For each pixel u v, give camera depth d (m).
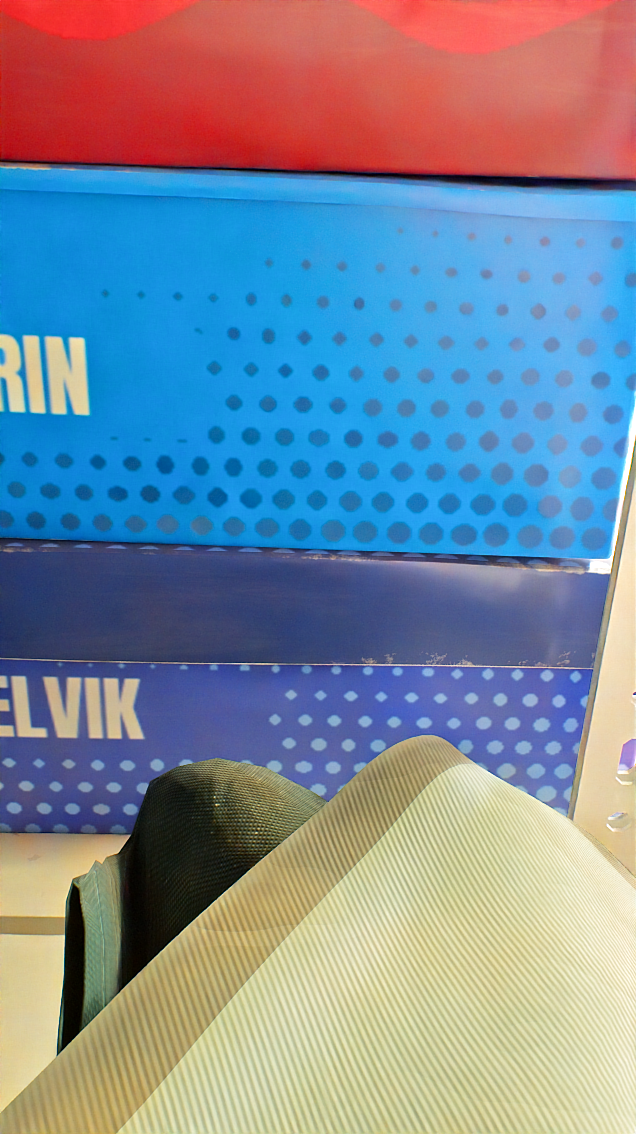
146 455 0.361
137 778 0.422
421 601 0.384
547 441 0.359
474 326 0.341
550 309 0.338
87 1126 0.157
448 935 0.209
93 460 0.362
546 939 0.208
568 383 0.351
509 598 0.385
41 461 0.363
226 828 0.252
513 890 0.221
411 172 0.320
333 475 0.364
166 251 0.331
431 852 0.232
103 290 0.336
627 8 0.300
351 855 0.229
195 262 0.332
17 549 0.374
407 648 0.392
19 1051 0.352
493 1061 0.177
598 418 0.355
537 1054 0.178
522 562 0.383
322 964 0.197
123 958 0.259
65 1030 0.208
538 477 0.365
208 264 0.332
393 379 0.349
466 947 0.206
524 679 0.404
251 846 0.247
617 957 0.211
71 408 0.354
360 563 0.377
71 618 0.384
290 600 0.382
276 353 0.344
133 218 0.326
